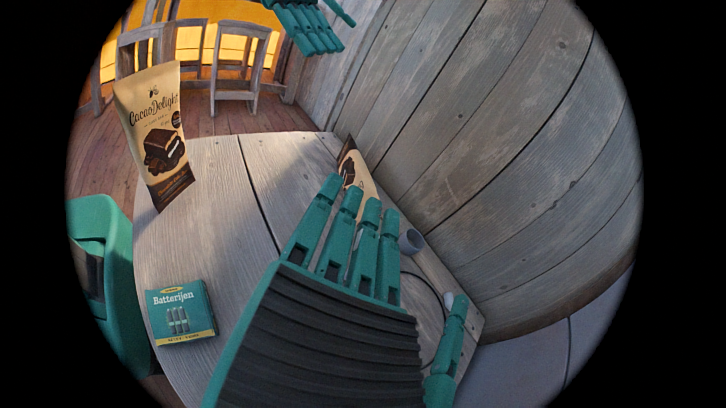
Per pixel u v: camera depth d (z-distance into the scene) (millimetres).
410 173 339
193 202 182
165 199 150
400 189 365
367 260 98
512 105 180
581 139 108
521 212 199
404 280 249
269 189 258
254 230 204
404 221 347
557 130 137
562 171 142
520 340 150
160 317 74
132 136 74
